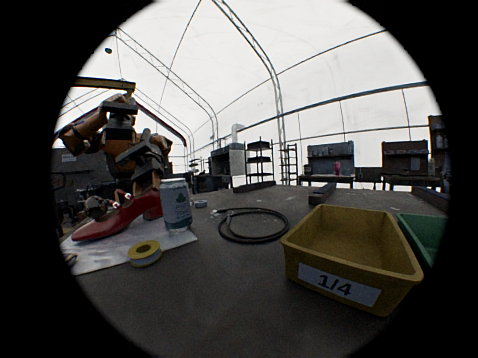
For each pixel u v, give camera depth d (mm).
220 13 1892
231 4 1656
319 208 209
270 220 298
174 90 5108
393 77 1305
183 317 73
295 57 2503
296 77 2802
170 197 222
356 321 55
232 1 1585
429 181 809
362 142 2037
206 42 2741
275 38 2269
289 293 100
